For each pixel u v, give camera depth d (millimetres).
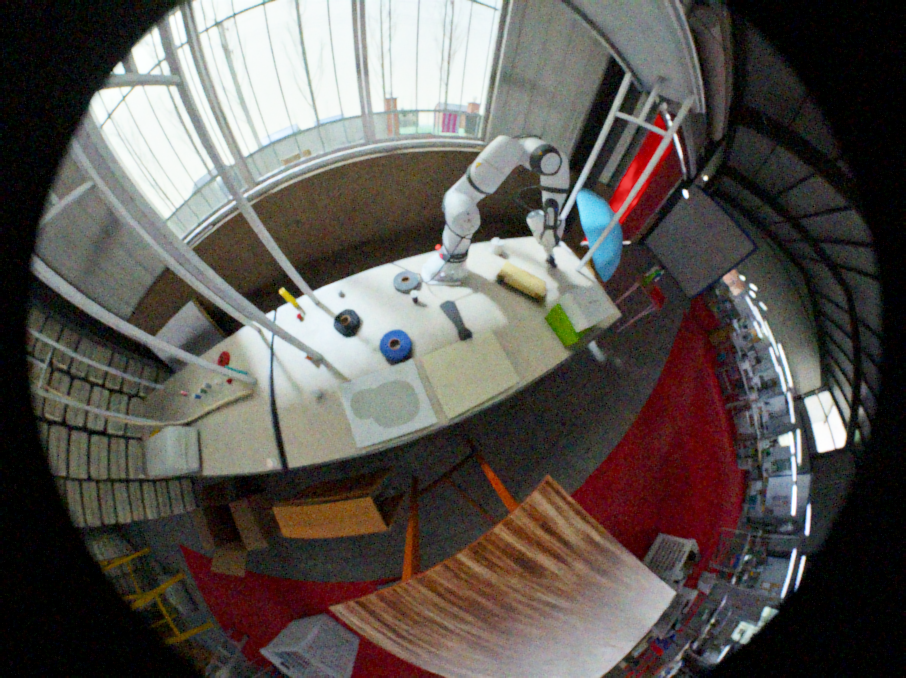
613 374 1448
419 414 538
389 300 738
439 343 668
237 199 189
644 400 1310
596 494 880
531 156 325
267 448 379
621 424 1193
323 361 587
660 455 965
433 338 675
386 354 603
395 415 527
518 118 710
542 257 979
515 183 1167
